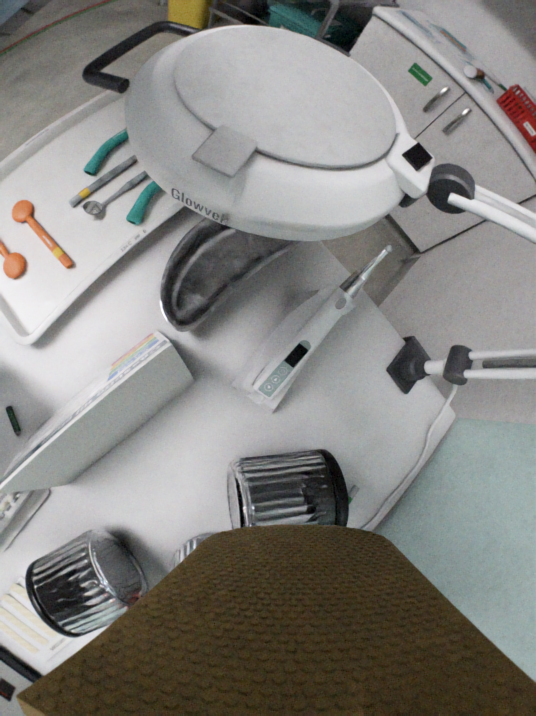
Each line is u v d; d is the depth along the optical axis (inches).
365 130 4.52
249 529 6.44
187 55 3.86
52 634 9.63
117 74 46.54
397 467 15.25
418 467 15.33
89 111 12.03
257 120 4.00
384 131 4.67
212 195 4.36
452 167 4.67
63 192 11.89
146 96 3.93
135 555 11.70
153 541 11.98
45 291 11.52
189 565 4.14
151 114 3.96
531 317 16.90
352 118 4.47
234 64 4.00
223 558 4.57
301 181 4.34
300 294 14.02
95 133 12.38
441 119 30.81
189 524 12.47
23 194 11.31
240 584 3.58
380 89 4.91
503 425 13.11
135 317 12.64
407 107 33.02
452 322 26.34
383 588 3.19
